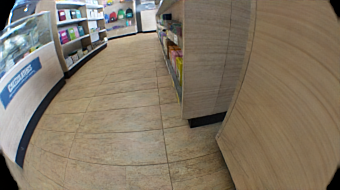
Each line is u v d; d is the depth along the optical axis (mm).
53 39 669
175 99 667
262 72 151
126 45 2076
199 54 273
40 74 493
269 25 107
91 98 692
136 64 1141
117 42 2621
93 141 421
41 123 427
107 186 264
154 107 616
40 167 172
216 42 258
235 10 206
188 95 349
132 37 3053
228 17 218
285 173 77
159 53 1414
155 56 1319
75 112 569
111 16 3068
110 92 744
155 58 1258
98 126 497
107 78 927
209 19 220
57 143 353
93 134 453
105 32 2121
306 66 62
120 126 508
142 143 438
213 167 339
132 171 333
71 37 1021
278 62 112
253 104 184
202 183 294
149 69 1018
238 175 214
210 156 379
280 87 115
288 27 73
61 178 208
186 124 517
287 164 80
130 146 423
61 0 541
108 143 424
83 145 392
